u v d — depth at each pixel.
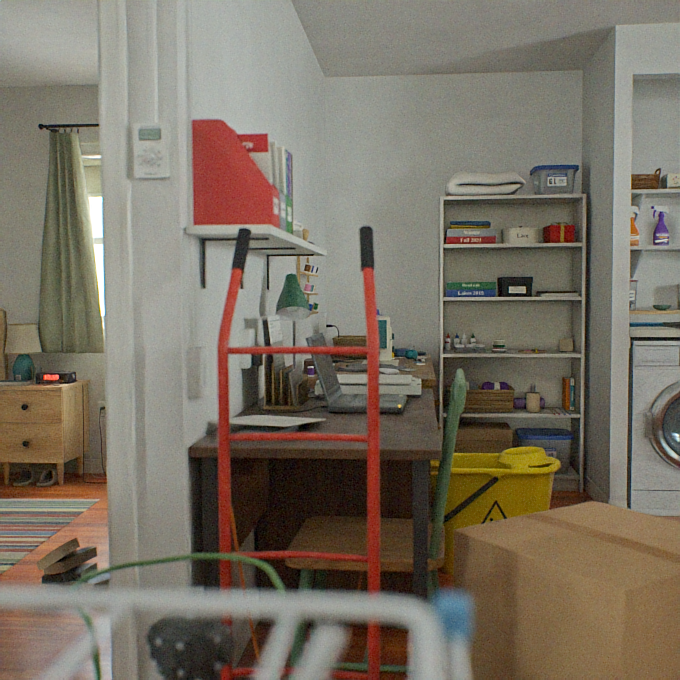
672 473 4.094
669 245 4.755
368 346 1.692
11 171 5.089
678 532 2.011
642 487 4.111
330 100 4.885
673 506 4.105
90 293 4.965
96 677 1.208
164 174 1.878
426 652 0.402
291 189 2.385
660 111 4.716
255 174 1.950
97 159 5.039
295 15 3.715
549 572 1.786
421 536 1.949
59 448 4.746
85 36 4.075
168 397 1.939
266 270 3.003
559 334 4.831
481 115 4.810
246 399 2.653
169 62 1.893
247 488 2.402
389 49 4.321
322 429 2.200
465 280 4.863
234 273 1.782
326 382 2.564
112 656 2.098
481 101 4.805
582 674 1.720
